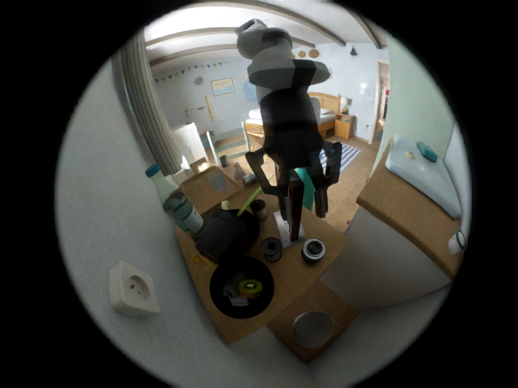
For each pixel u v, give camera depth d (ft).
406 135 1.805
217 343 0.599
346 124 7.906
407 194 0.928
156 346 0.212
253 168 0.535
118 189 0.681
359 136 8.440
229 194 1.905
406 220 0.747
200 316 0.765
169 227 1.525
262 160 0.554
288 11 1.625
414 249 0.669
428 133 1.209
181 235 1.508
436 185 0.701
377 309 1.344
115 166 0.709
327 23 2.117
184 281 1.000
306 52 6.555
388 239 0.939
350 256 1.570
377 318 1.116
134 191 0.973
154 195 1.543
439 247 0.425
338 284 2.230
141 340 0.175
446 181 0.663
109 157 0.623
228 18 1.977
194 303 0.856
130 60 0.564
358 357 0.607
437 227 0.546
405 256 0.778
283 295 0.929
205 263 1.210
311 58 6.760
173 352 0.254
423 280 0.548
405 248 0.767
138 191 1.070
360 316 1.666
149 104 1.311
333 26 2.249
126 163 0.960
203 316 0.801
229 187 2.023
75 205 0.195
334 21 1.747
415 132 1.536
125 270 0.329
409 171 0.954
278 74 0.322
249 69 0.306
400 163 1.070
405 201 0.879
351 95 6.827
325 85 7.867
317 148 0.522
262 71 0.301
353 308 2.121
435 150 1.204
